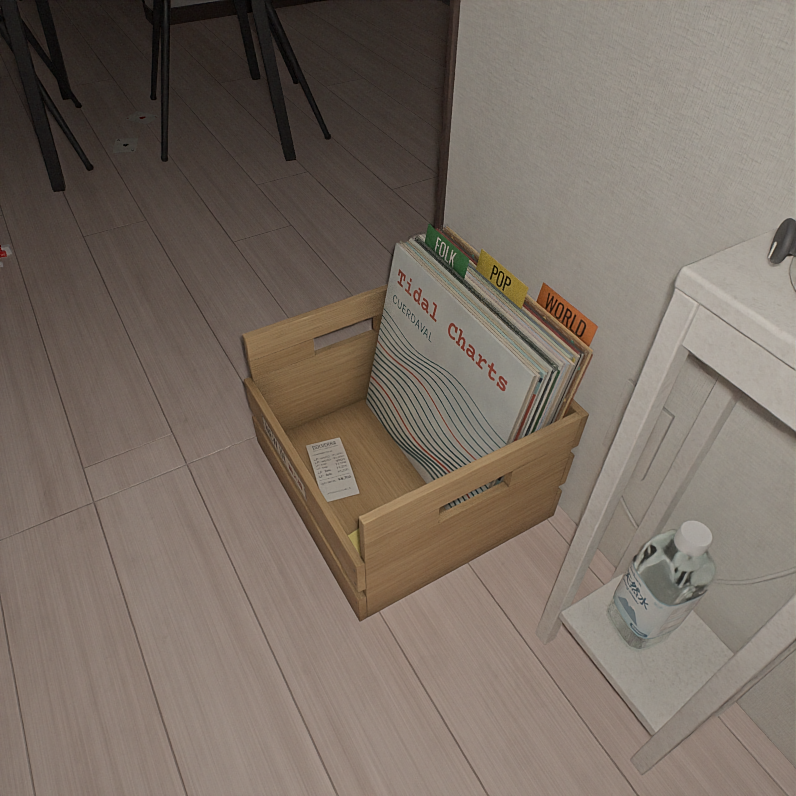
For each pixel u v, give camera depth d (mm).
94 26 2519
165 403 1143
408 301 935
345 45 2401
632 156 640
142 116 1958
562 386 778
